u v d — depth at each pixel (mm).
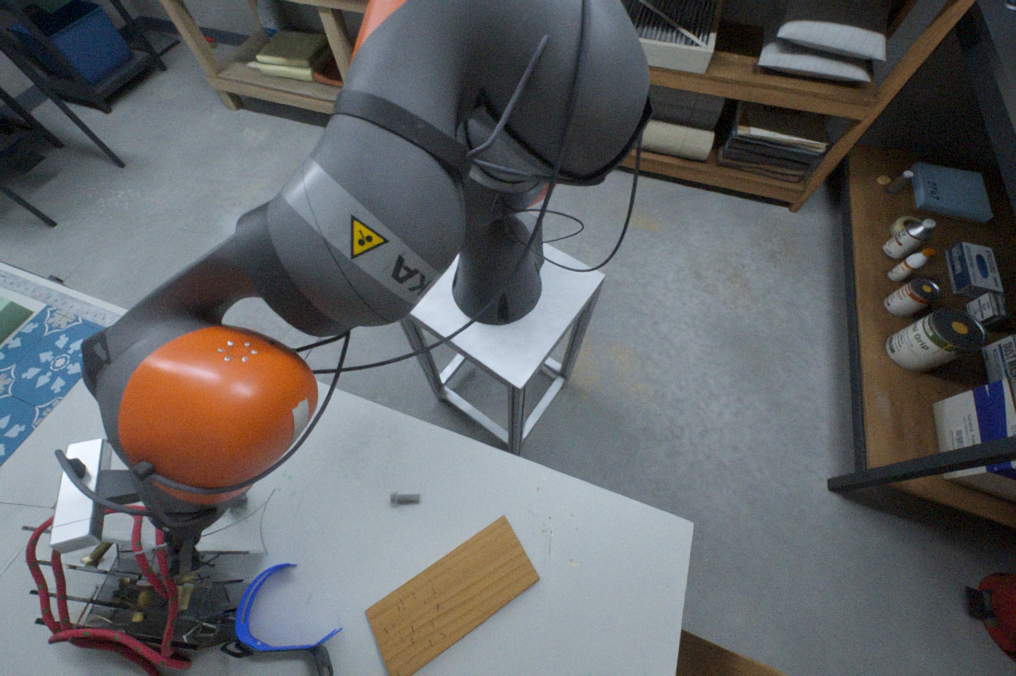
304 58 2440
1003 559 1382
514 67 275
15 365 864
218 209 2322
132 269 2127
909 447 1379
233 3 2892
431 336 1875
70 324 910
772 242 2076
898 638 1289
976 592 1311
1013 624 1221
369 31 269
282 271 270
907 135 2128
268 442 296
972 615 1311
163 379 270
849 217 1905
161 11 3177
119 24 3182
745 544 1428
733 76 1764
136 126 2730
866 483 1354
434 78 273
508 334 982
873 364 1528
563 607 627
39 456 768
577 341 1331
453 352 1831
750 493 1508
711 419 1646
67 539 316
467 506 702
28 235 2271
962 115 1981
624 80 284
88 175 2503
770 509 1480
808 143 1915
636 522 681
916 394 1467
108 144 2646
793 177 2062
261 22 2656
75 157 2592
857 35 1553
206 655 613
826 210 2169
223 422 267
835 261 2006
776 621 1320
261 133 2649
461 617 610
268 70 2505
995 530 1424
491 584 629
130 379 277
